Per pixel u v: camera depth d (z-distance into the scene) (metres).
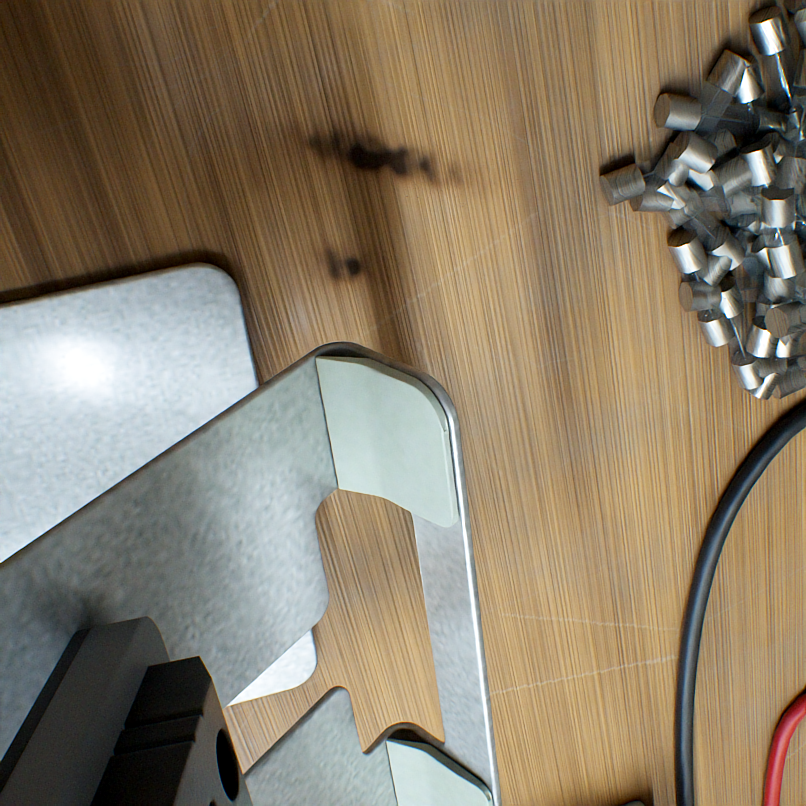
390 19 0.150
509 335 0.178
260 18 0.145
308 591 0.139
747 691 0.235
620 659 0.220
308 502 0.135
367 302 0.169
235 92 0.149
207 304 0.160
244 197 0.156
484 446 0.187
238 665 0.131
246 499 0.126
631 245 0.176
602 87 0.163
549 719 0.223
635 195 0.168
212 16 0.144
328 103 0.153
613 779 0.237
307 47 0.149
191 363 0.164
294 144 0.155
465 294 0.173
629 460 0.197
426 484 0.128
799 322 0.176
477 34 0.154
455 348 0.177
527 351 0.181
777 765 0.245
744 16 0.163
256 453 0.125
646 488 0.201
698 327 0.187
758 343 0.182
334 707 0.149
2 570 0.101
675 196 0.169
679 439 0.198
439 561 0.136
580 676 0.219
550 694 0.220
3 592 0.102
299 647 0.194
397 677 0.207
